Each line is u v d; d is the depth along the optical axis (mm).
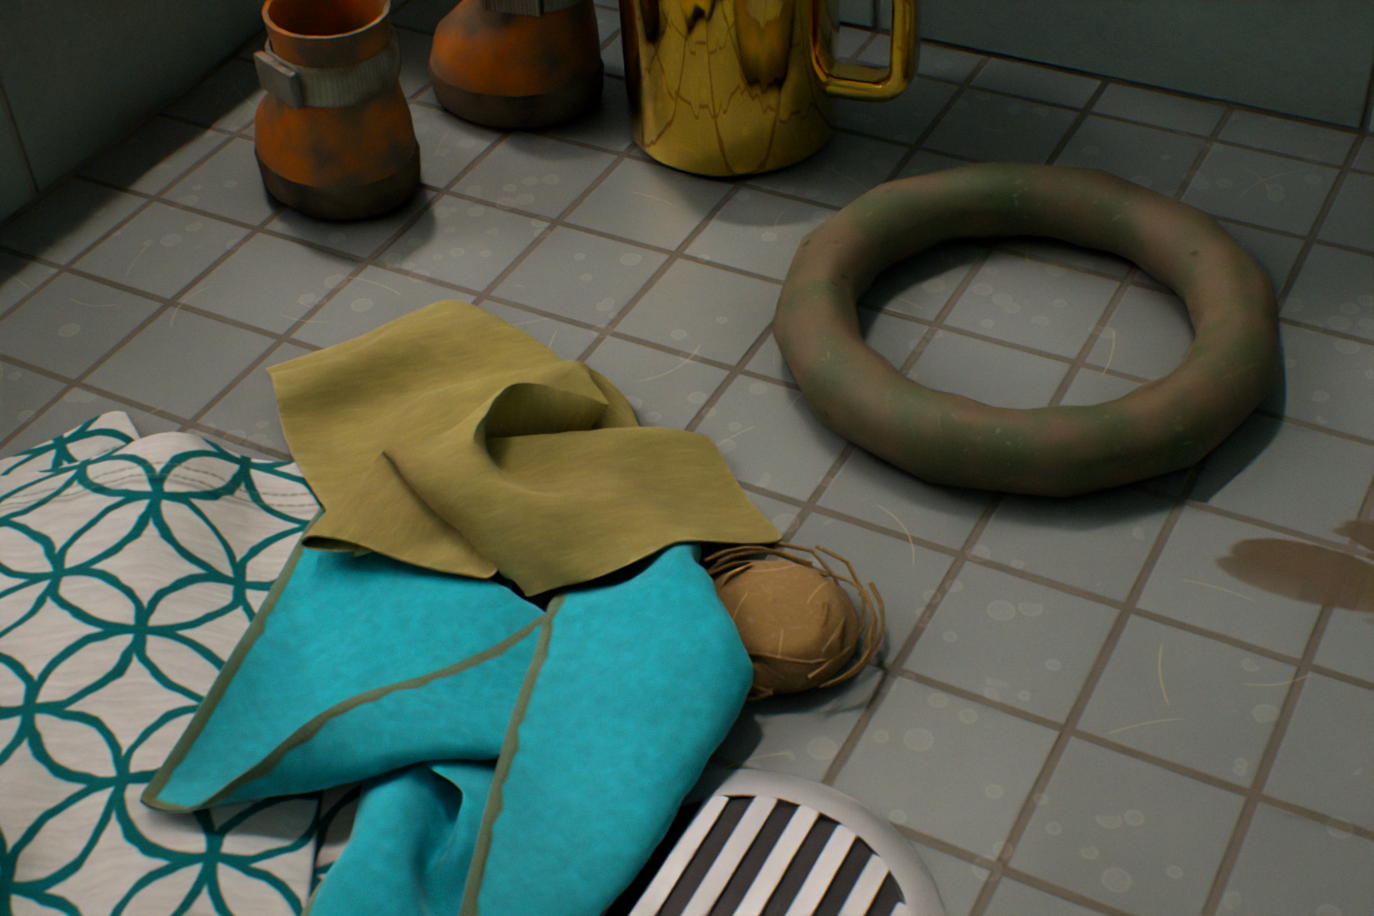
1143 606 536
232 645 527
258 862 468
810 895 467
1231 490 570
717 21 664
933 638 531
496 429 579
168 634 524
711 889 469
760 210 695
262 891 462
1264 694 510
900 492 577
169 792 477
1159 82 741
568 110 740
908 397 570
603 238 687
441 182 720
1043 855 474
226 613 539
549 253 681
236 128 757
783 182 709
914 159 716
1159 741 499
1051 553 554
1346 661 517
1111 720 506
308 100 666
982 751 500
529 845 466
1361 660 517
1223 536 556
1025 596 542
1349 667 515
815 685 520
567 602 531
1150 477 567
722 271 668
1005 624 534
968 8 761
